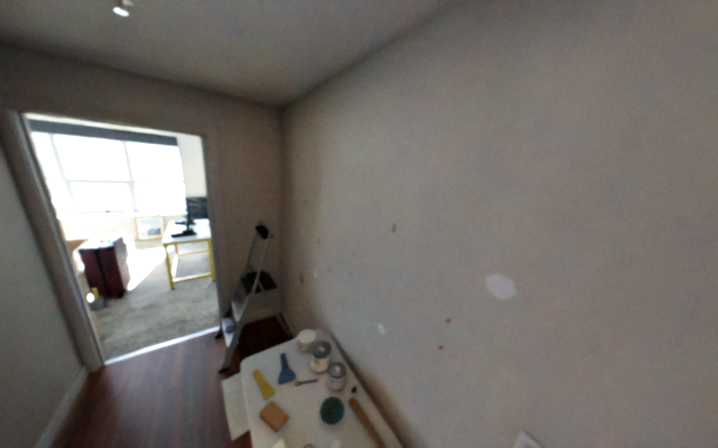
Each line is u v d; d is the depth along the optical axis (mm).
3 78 1100
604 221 388
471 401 634
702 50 300
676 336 337
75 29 888
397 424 929
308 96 1395
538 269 474
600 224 393
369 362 1070
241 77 1251
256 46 888
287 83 1278
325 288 1435
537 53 444
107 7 726
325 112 1223
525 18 456
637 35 343
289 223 1980
